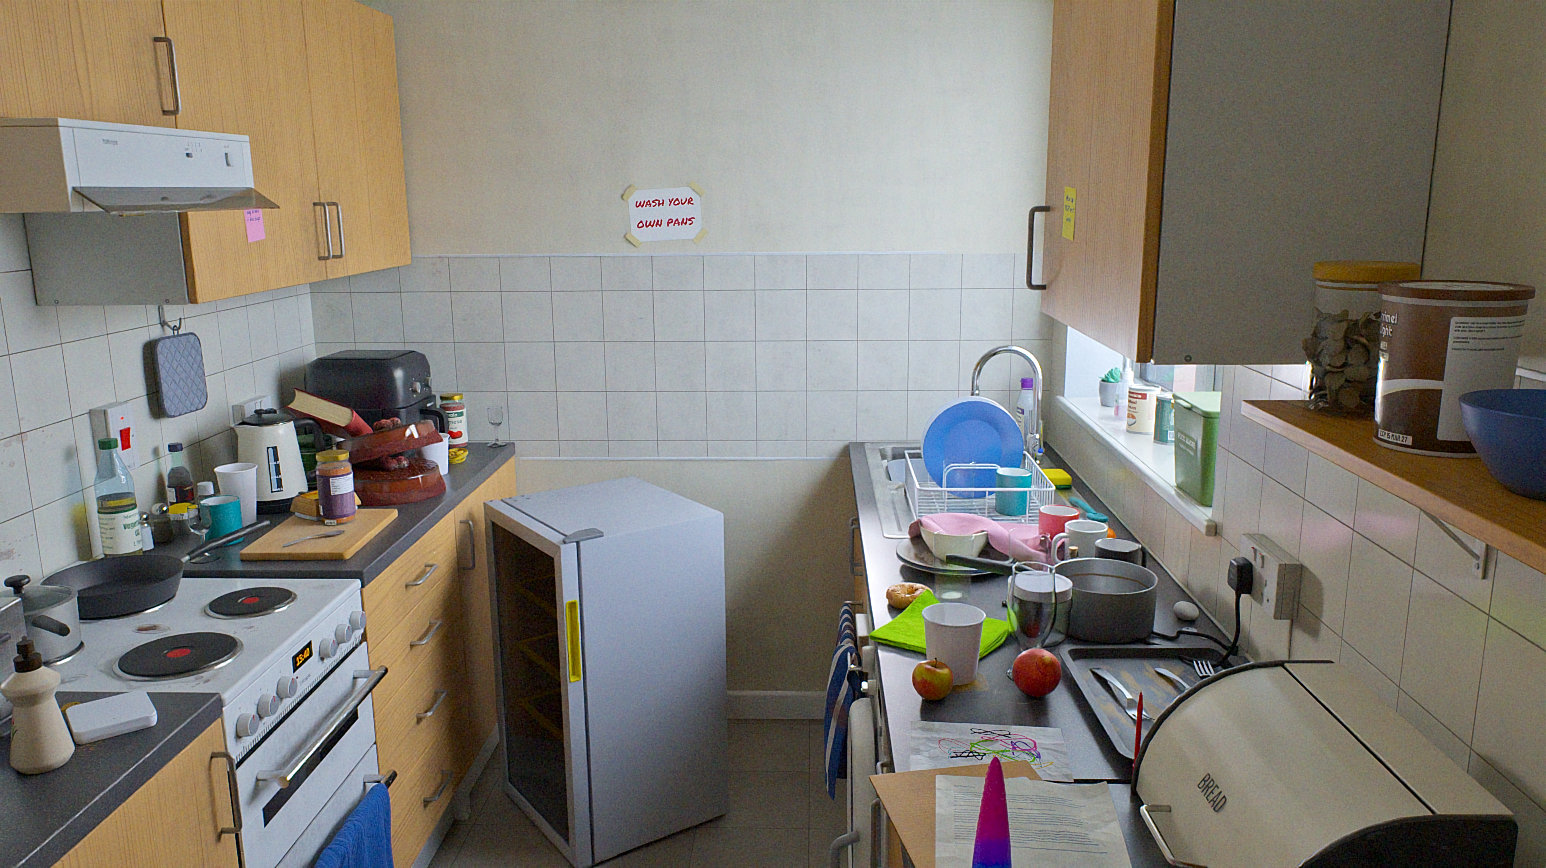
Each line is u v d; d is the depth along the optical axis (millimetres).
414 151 3295
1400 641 1362
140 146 1765
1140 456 2474
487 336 3404
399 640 2504
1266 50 1266
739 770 3302
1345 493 1502
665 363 3402
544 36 3213
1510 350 992
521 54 3226
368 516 2613
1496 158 1169
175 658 1875
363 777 2294
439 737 2771
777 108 3232
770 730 3544
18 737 1483
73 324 2311
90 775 1493
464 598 2968
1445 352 994
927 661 1695
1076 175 1653
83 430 2342
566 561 2635
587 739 2766
